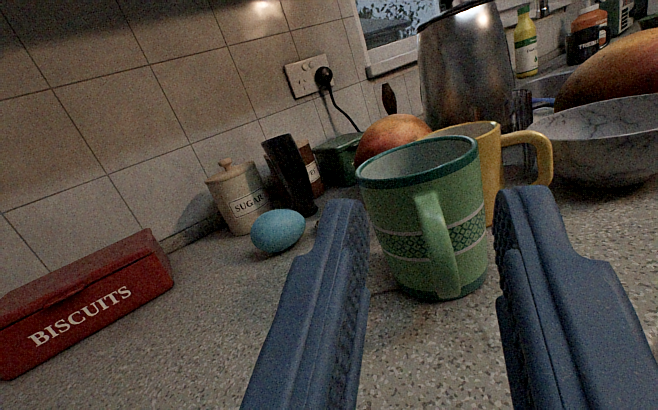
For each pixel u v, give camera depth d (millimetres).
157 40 500
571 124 328
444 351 180
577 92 352
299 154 439
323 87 667
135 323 349
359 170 226
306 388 55
